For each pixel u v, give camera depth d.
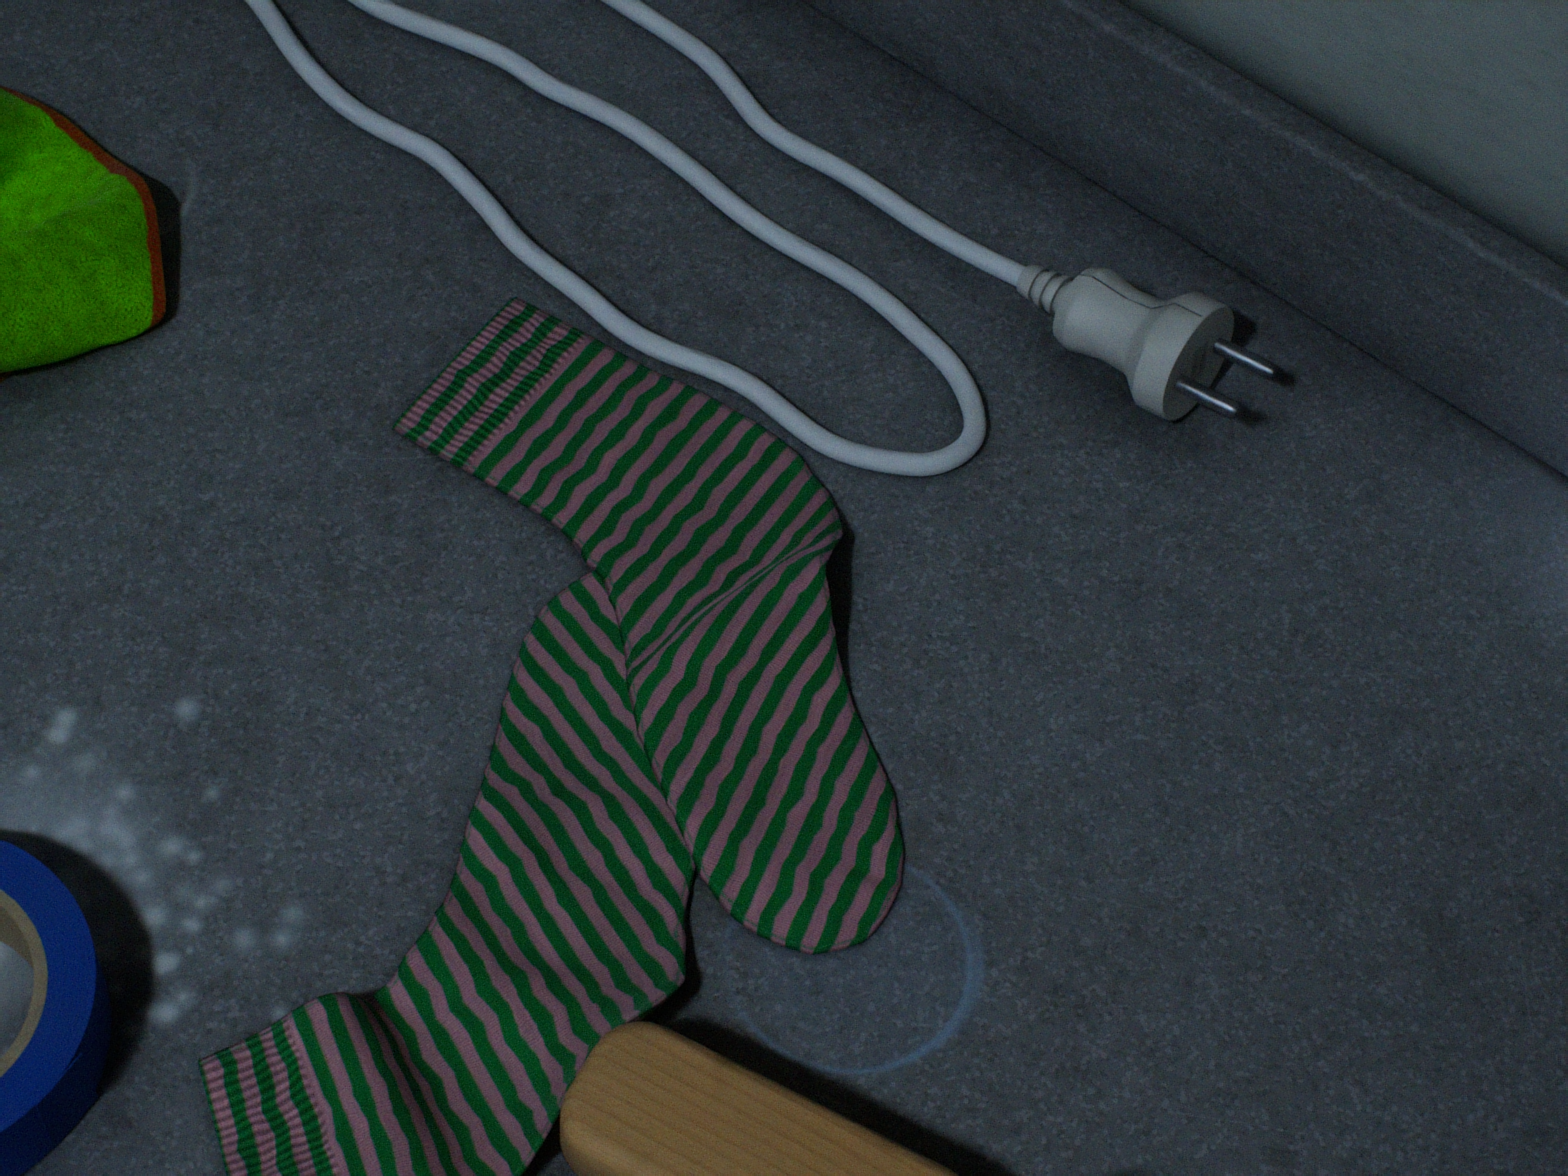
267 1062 0.628
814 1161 0.596
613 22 0.831
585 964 0.651
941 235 0.780
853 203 0.797
